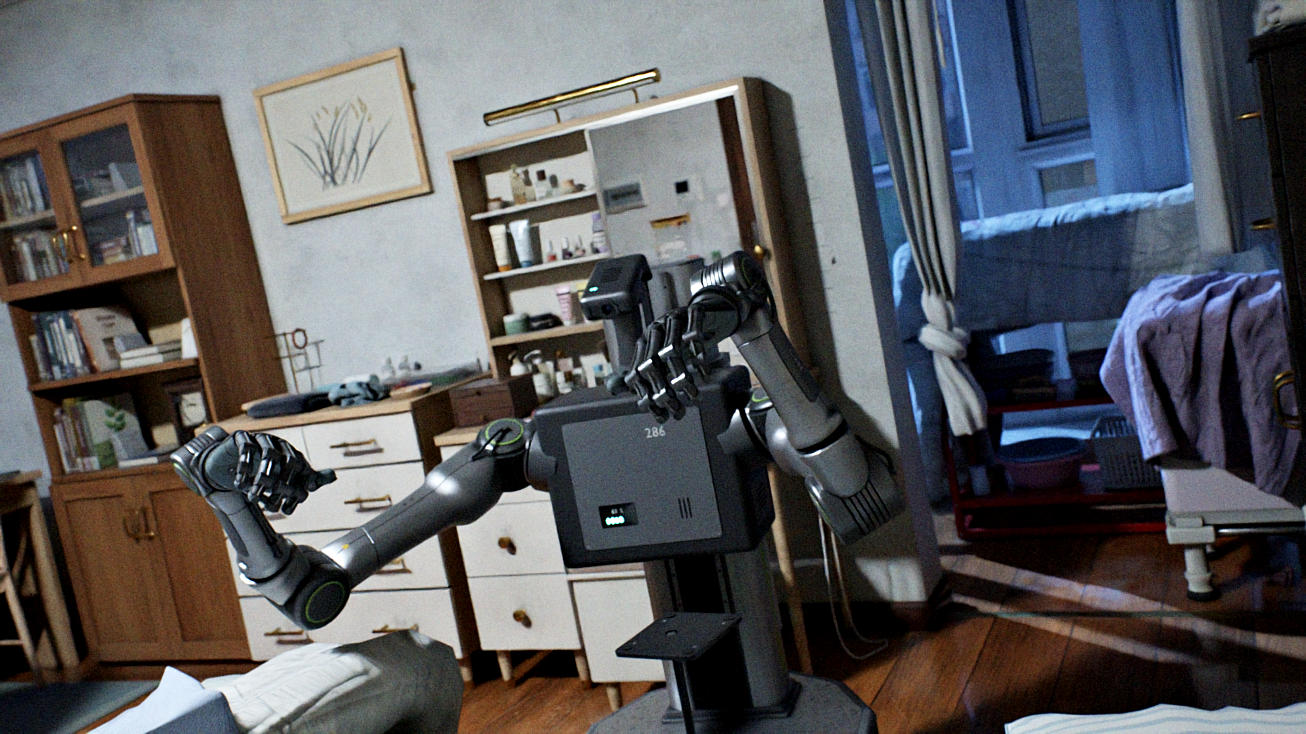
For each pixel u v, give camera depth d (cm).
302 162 380.4
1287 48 205.6
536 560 313.2
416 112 358.4
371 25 360.0
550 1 331.2
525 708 314.6
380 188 368.3
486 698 327.3
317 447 340.2
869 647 309.5
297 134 379.2
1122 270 338.3
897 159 309.6
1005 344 443.2
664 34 317.4
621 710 234.9
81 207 385.9
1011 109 427.5
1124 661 274.4
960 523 380.9
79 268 387.0
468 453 203.8
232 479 149.7
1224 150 274.4
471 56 346.0
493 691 331.3
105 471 400.8
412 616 335.3
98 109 369.0
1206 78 273.5
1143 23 383.4
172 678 165.4
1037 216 389.9
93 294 434.3
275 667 182.8
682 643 118.2
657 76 298.2
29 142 386.2
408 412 322.9
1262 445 279.5
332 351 390.7
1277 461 279.1
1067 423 435.6
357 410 329.1
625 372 125.1
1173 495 297.5
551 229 342.5
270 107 382.2
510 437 204.9
